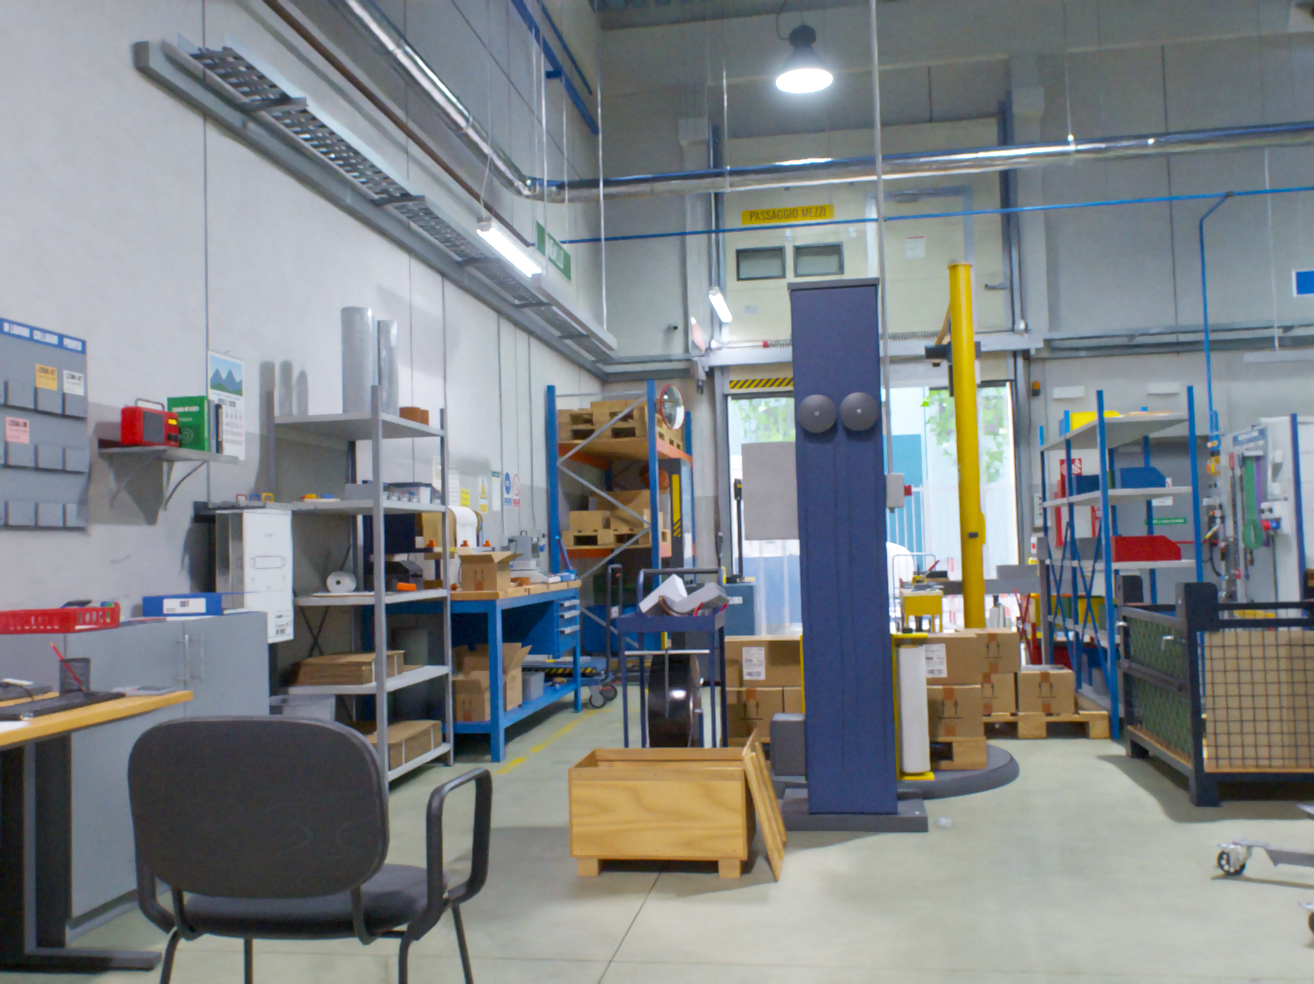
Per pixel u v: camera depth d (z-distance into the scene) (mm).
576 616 8146
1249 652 4787
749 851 4030
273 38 5683
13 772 3281
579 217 12408
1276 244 12235
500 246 7074
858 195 12799
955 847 4247
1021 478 12378
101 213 4294
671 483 9623
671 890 3816
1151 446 12481
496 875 4056
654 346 13236
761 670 5598
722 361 12742
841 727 4573
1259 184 12287
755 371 12894
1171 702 5260
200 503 4874
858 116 12983
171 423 4423
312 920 2110
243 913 2145
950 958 3117
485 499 8774
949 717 5355
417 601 6371
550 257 7231
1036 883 3774
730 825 3940
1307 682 4731
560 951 3262
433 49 7993
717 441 12893
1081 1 12529
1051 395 12512
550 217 11132
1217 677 4812
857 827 4527
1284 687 4775
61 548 4006
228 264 5181
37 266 3939
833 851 4242
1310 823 4444
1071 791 5129
